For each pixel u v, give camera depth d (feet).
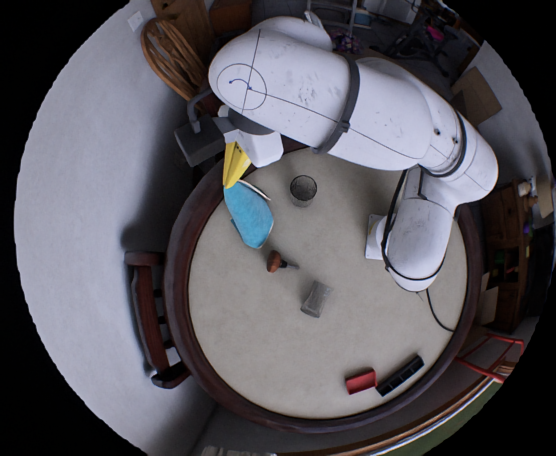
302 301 2.131
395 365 2.004
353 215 2.246
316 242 2.210
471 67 3.665
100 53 0.963
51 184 0.886
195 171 4.639
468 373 2.359
